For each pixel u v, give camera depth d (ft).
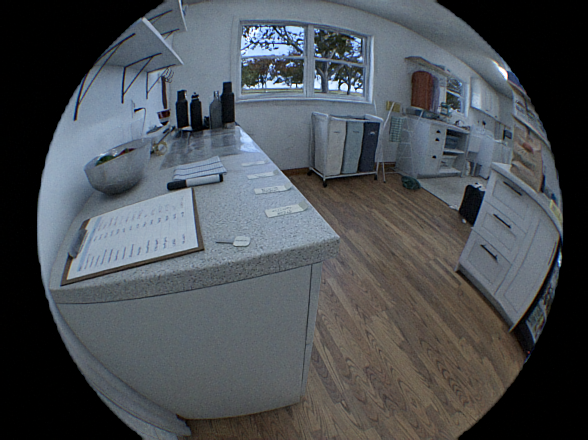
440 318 3.898
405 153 10.640
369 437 2.078
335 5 5.925
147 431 1.470
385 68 8.403
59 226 0.951
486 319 3.606
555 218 1.641
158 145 2.575
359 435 2.143
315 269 1.184
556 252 1.637
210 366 1.369
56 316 0.528
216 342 1.230
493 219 3.687
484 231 3.963
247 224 1.198
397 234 6.393
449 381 2.648
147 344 1.047
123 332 0.933
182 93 3.304
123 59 1.484
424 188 9.394
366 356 3.393
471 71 9.649
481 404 1.749
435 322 3.835
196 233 1.101
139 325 0.952
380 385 2.893
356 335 3.769
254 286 1.085
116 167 1.315
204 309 1.051
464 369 2.755
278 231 1.152
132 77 2.471
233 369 1.486
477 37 3.028
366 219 7.028
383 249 5.821
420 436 1.809
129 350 1.023
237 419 2.371
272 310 1.231
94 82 1.097
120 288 0.804
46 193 0.650
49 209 0.744
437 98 8.304
